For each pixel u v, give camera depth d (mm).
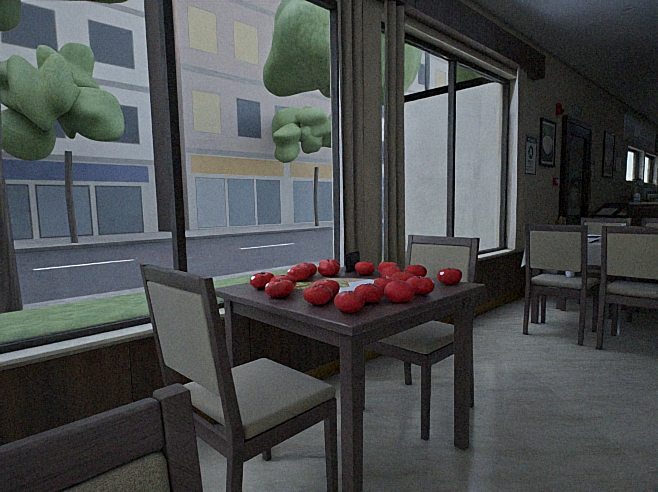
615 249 2957
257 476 1716
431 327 2173
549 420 2110
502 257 4416
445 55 3583
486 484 1642
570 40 4611
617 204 6393
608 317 3894
